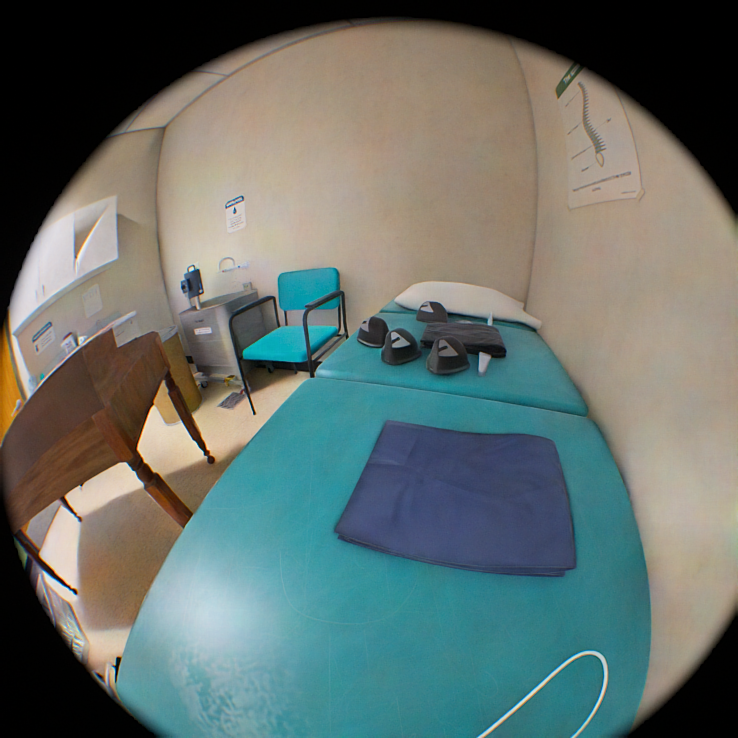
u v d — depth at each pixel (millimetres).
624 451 377
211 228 1276
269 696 103
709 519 102
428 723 93
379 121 702
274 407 1572
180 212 1153
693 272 125
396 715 103
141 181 645
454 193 957
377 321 662
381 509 273
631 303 346
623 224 286
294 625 176
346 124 728
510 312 870
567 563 184
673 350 229
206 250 1410
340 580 222
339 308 1459
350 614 193
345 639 170
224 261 1464
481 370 543
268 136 764
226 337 1358
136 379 494
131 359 463
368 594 211
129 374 450
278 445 383
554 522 225
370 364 598
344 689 126
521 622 171
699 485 145
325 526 274
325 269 1300
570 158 374
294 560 236
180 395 890
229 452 1238
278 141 805
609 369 465
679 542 152
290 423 427
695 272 120
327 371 584
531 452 310
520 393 504
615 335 431
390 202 1067
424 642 169
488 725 79
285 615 184
